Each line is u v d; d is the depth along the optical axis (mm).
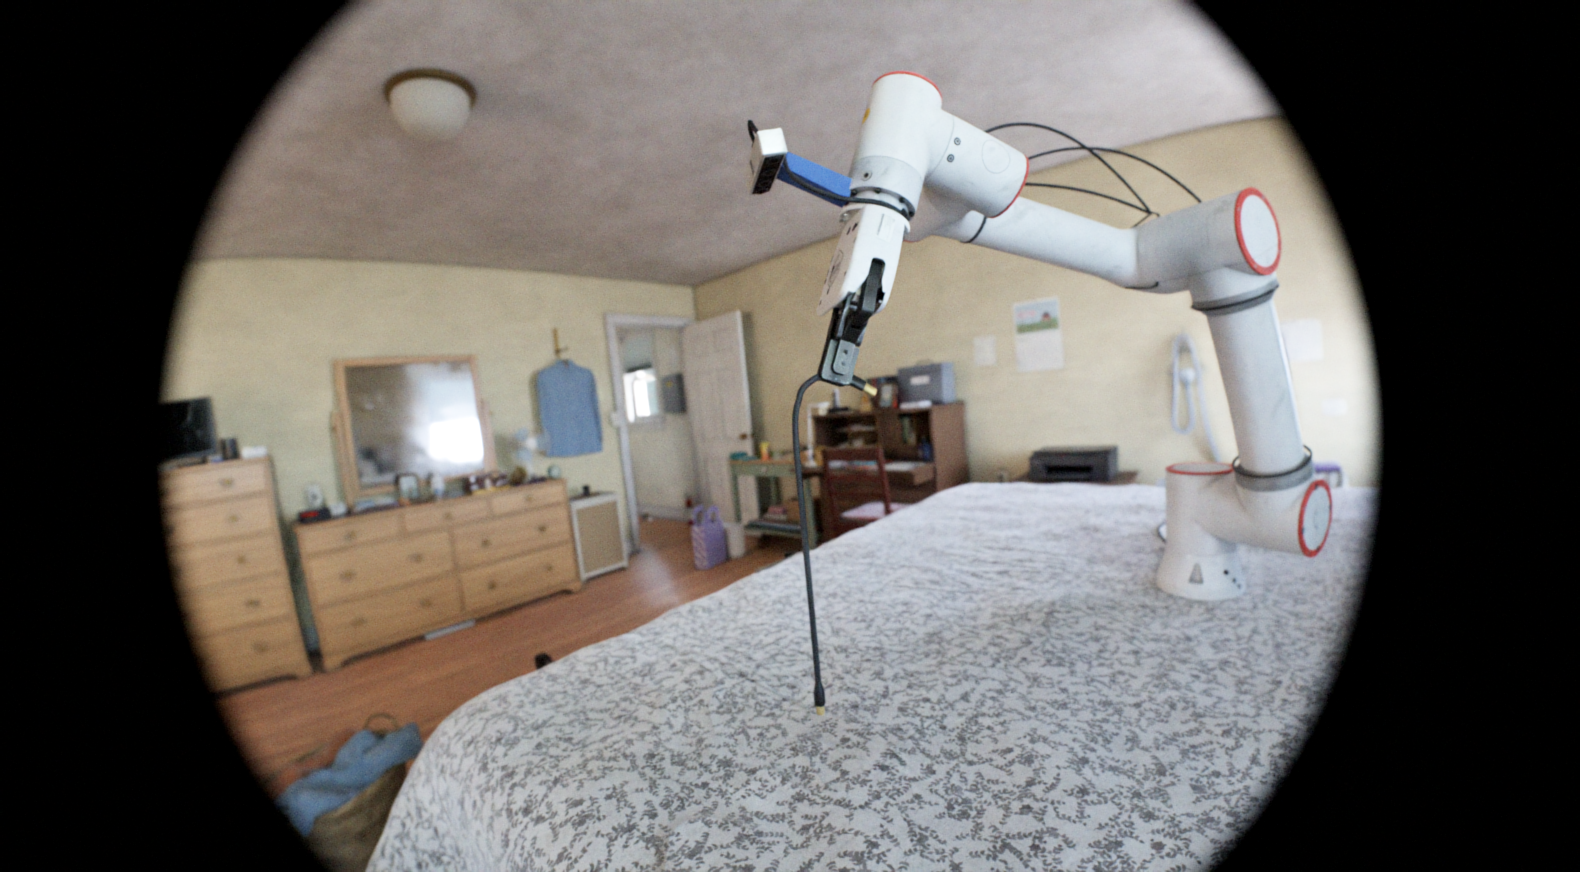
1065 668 695
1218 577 797
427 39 1422
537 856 486
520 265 3934
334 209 2435
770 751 598
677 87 1936
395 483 3306
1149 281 730
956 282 3495
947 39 1757
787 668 793
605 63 1727
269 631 2440
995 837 432
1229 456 2577
